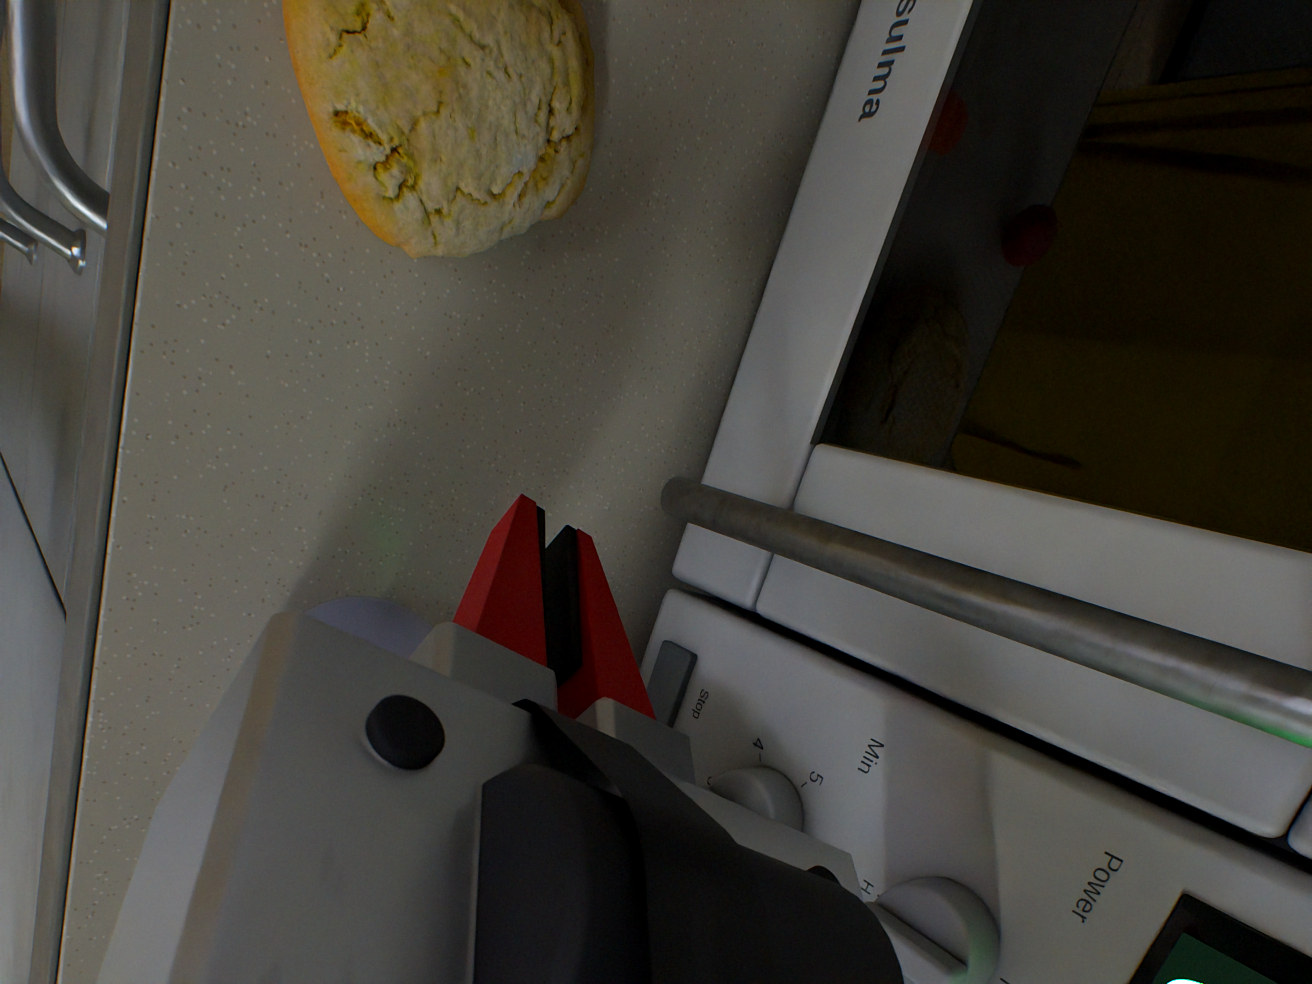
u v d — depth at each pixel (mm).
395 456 237
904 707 234
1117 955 192
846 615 248
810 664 258
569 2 203
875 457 243
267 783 52
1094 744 196
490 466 257
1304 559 168
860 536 199
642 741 98
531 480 269
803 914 64
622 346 269
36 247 523
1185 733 183
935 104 233
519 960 51
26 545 522
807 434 261
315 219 199
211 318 194
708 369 295
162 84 172
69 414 400
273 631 60
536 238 235
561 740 74
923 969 199
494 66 193
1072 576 201
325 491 229
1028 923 207
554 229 237
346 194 196
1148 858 187
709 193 264
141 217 179
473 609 100
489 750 67
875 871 239
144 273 183
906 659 233
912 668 232
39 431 488
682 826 59
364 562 245
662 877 53
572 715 104
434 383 235
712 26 241
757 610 276
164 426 198
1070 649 162
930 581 182
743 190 272
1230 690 141
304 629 61
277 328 204
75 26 425
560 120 211
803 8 257
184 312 191
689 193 260
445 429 243
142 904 62
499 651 89
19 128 217
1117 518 194
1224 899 177
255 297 198
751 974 54
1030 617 166
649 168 248
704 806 84
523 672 90
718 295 284
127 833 235
